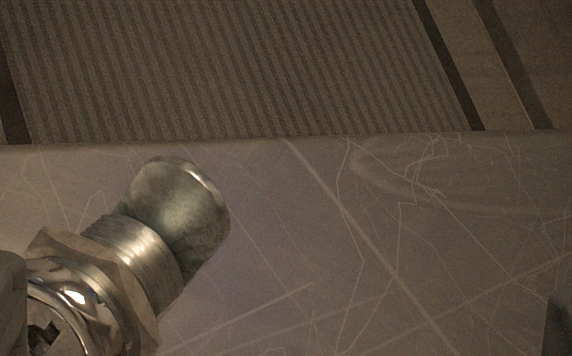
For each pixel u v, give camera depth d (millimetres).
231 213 273
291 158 287
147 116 1468
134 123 1455
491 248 297
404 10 1727
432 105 1659
